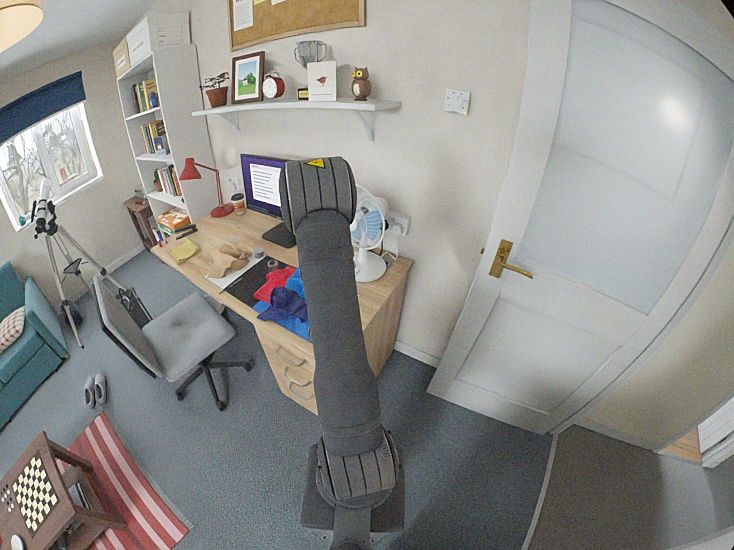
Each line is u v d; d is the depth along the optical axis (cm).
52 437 102.1
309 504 46.1
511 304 91.9
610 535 60.7
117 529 71.7
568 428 121.3
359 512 44.3
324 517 44.0
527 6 43.1
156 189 201.7
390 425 138.3
